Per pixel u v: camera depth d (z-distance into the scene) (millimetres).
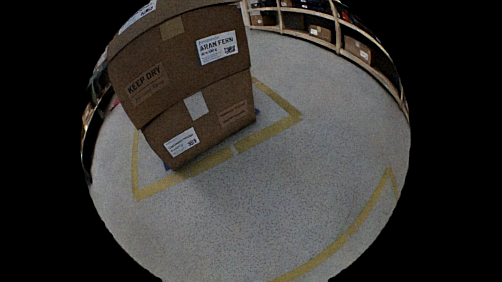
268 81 701
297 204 328
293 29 1543
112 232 188
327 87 627
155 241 270
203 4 171
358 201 277
